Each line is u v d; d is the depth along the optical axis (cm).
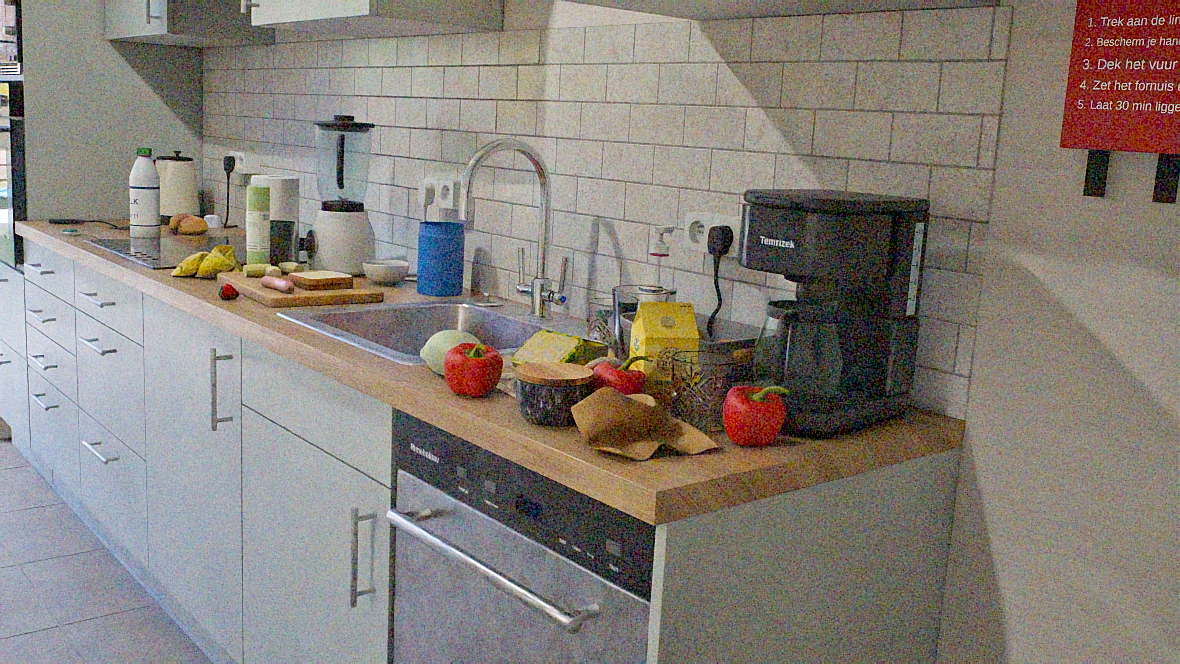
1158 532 140.2
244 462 218.7
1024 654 156.0
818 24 175.0
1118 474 143.7
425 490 165.5
